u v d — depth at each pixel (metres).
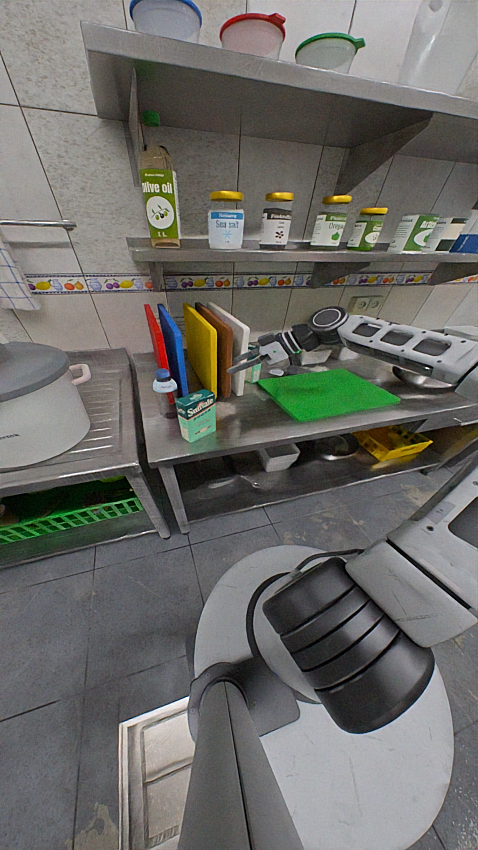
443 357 0.369
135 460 0.628
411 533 0.271
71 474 0.587
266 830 0.087
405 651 0.227
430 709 0.326
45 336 0.958
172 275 0.912
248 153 0.724
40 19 0.503
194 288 0.966
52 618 0.955
